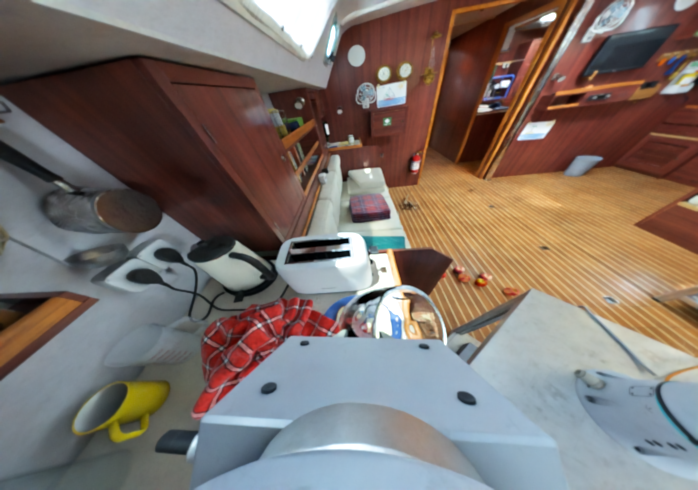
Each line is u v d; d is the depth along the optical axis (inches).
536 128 85.30
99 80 11.01
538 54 67.37
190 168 15.87
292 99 51.30
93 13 6.63
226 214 20.64
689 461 9.67
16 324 8.74
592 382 13.33
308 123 47.78
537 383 14.60
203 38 11.40
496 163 97.02
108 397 13.80
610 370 14.54
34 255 12.34
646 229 61.83
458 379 3.12
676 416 9.59
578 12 56.27
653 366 14.55
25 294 10.36
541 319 18.24
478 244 66.74
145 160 15.30
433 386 2.94
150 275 16.63
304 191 38.56
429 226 78.66
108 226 13.55
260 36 17.19
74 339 13.59
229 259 18.32
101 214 13.06
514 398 14.10
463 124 118.33
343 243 20.08
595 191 83.87
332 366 3.58
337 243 20.04
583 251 58.64
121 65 10.45
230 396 2.74
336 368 3.51
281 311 17.59
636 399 11.23
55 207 12.69
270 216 22.69
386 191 76.31
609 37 59.92
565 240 63.14
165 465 12.19
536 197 85.95
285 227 26.68
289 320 17.46
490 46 89.52
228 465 2.18
